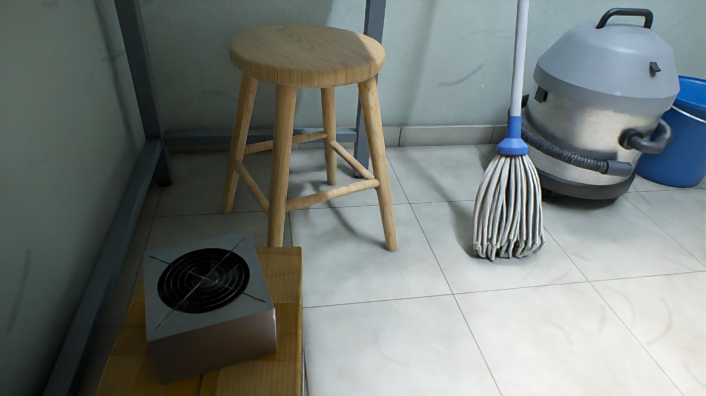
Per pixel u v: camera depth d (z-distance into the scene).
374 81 0.827
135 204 0.878
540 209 1.024
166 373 0.509
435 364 0.797
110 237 0.795
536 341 0.854
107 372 0.530
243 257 0.581
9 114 0.588
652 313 0.934
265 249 0.726
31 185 0.634
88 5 0.877
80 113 0.814
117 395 0.508
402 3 1.208
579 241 1.117
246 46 0.791
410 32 1.259
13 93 0.600
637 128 1.082
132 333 0.577
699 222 1.221
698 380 0.807
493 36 1.309
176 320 0.494
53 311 0.679
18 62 0.616
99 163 0.894
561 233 1.139
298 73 0.710
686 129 1.257
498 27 1.296
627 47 1.022
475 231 1.019
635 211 1.245
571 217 1.200
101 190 0.898
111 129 0.973
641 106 1.036
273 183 0.811
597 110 1.067
